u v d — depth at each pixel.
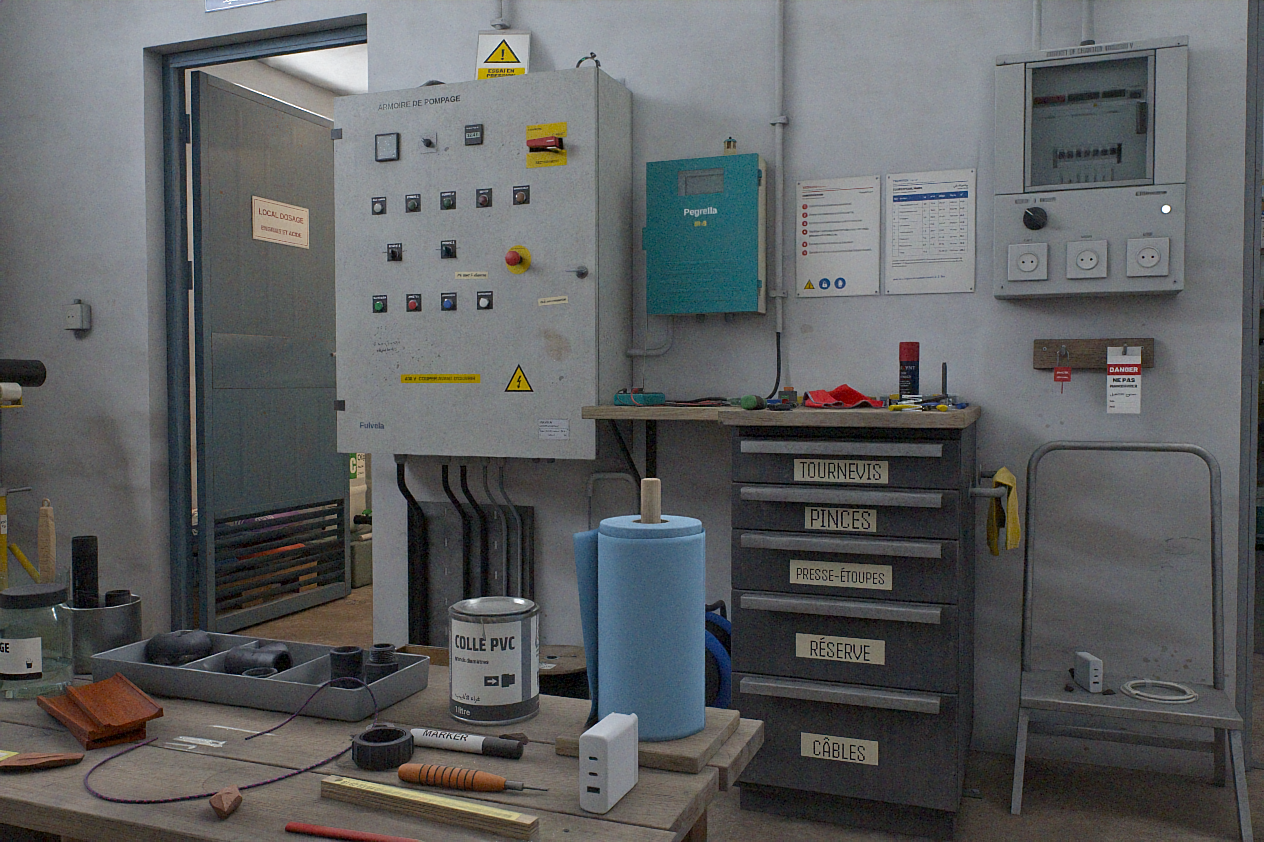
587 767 0.940
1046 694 2.224
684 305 2.683
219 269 3.677
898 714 2.030
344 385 2.889
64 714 1.160
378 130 2.823
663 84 2.798
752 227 2.612
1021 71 2.370
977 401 2.532
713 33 2.744
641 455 2.855
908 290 2.580
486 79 2.698
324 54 4.927
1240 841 2.046
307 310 4.127
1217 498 2.273
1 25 3.688
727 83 2.734
